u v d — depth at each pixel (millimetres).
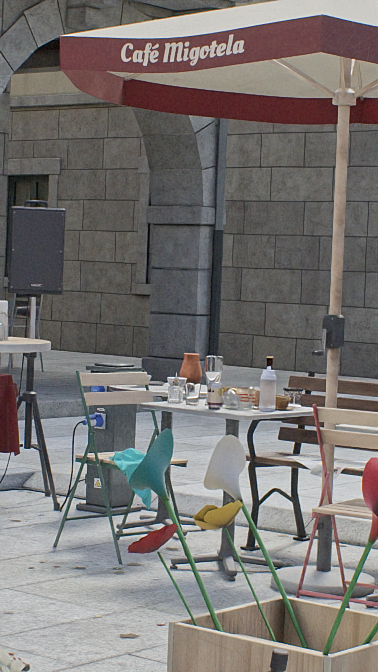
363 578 6638
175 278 14751
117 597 6347
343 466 7234
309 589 6502
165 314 14842
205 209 14505
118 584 6607
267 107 7667
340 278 6635
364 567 7214
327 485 6062
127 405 8530
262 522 8183
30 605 6129
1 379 8147
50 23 12863
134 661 5325
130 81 7414
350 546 7761
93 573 6821
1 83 12481
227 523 2613
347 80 6597
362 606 6360
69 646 5497
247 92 7612
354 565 7254
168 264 14804
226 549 6989
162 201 14834
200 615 2461
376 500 2173
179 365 14676
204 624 2463
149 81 7444
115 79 7210
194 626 2387
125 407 8518
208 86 7517
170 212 14719
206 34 5711
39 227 8539
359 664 2281
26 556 7152
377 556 7513
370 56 5458
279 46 5509
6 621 5839
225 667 2341
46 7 12817
